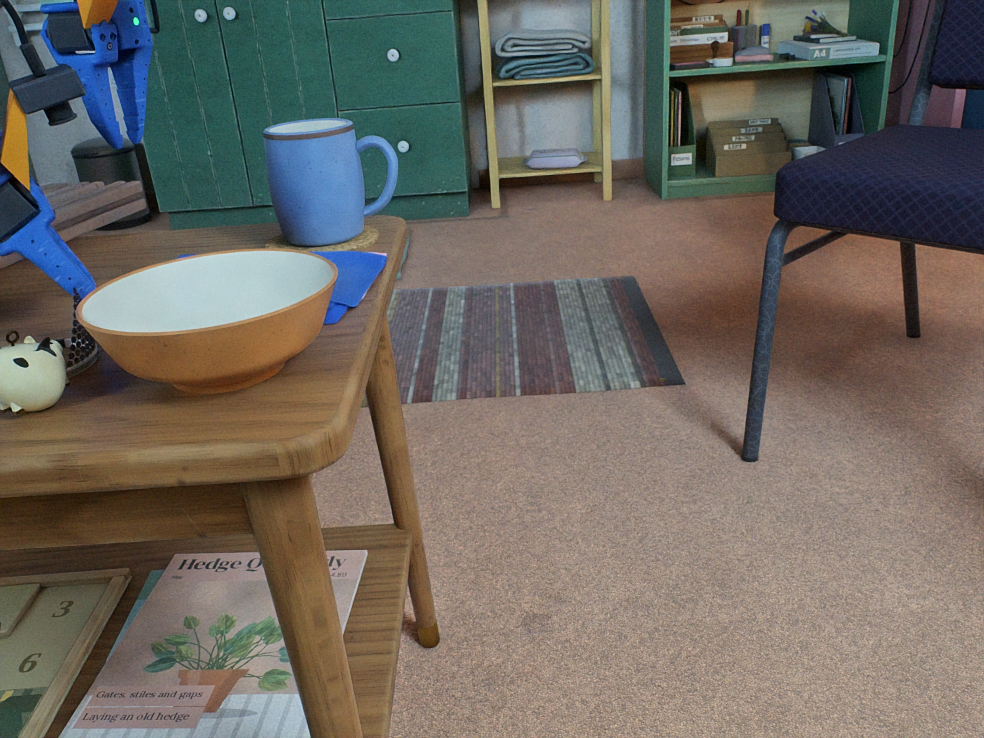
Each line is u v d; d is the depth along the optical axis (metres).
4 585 0.871
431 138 2.703
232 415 0.451
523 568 1.137
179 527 0.481
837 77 2.869
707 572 1.103
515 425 1.502
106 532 0.482
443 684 0.959
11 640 0.804
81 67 0.585
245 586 0.843
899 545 1.125
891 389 1.524
